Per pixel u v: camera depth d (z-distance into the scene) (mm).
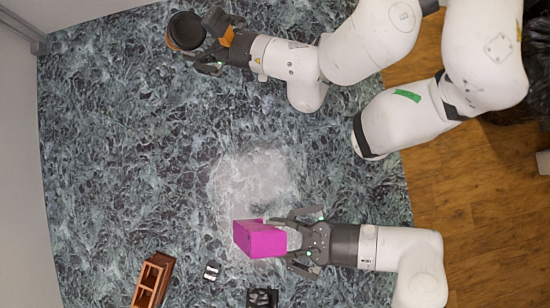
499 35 244
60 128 848
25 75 813
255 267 804
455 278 1572
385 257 436
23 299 651
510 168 1638
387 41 320
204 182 829
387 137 460
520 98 275
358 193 824
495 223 1604
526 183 1627
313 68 495
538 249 1582
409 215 816
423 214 1615
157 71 864
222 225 816
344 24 376
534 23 1168
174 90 858
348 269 802
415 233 440
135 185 829
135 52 872
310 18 879
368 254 446
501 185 1628
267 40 525
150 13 886
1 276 604
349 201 822
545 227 1596
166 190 827
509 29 245
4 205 664
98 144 842
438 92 402
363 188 825
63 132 847
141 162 836
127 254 808
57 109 855
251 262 805
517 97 270
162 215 820
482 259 1582
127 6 872
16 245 675
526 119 1358
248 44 531
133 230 815
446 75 340
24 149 774
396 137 442
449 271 1578
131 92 858
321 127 844
